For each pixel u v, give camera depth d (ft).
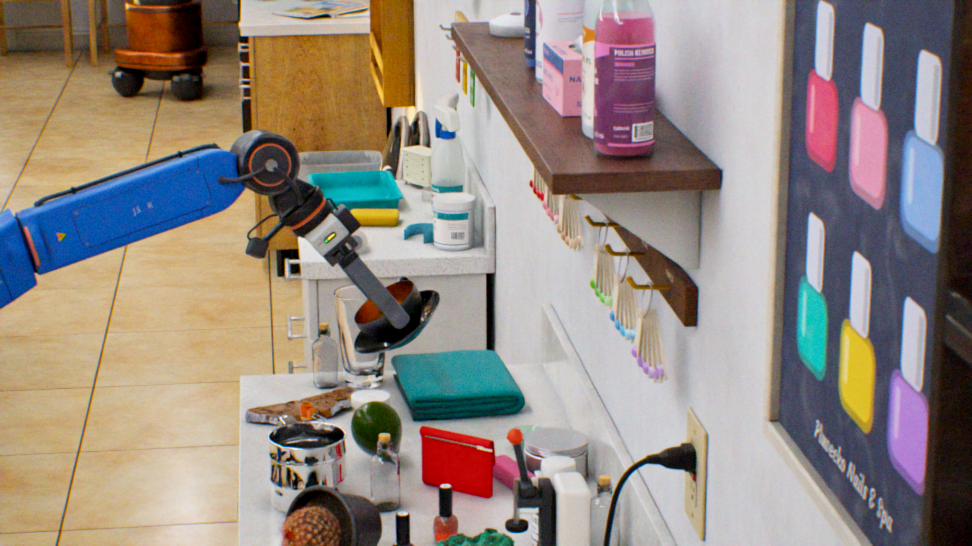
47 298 21.843
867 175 4.715
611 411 8.533
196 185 8.331
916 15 4.323
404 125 17.321
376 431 8.655
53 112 32.262
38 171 28.028
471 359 9.914
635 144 6.406
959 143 3.287
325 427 8.544
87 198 8.204
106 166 28.320
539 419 9.445
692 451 6.755
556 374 9.737
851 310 4.884
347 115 22.207
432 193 13.101
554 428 8.813
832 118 4.988
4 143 29.908
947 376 3.402
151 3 32.823
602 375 8.732
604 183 6.261
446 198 12.746
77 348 20.092
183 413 18.186
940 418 3.423
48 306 21.544
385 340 8.721
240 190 8.396
